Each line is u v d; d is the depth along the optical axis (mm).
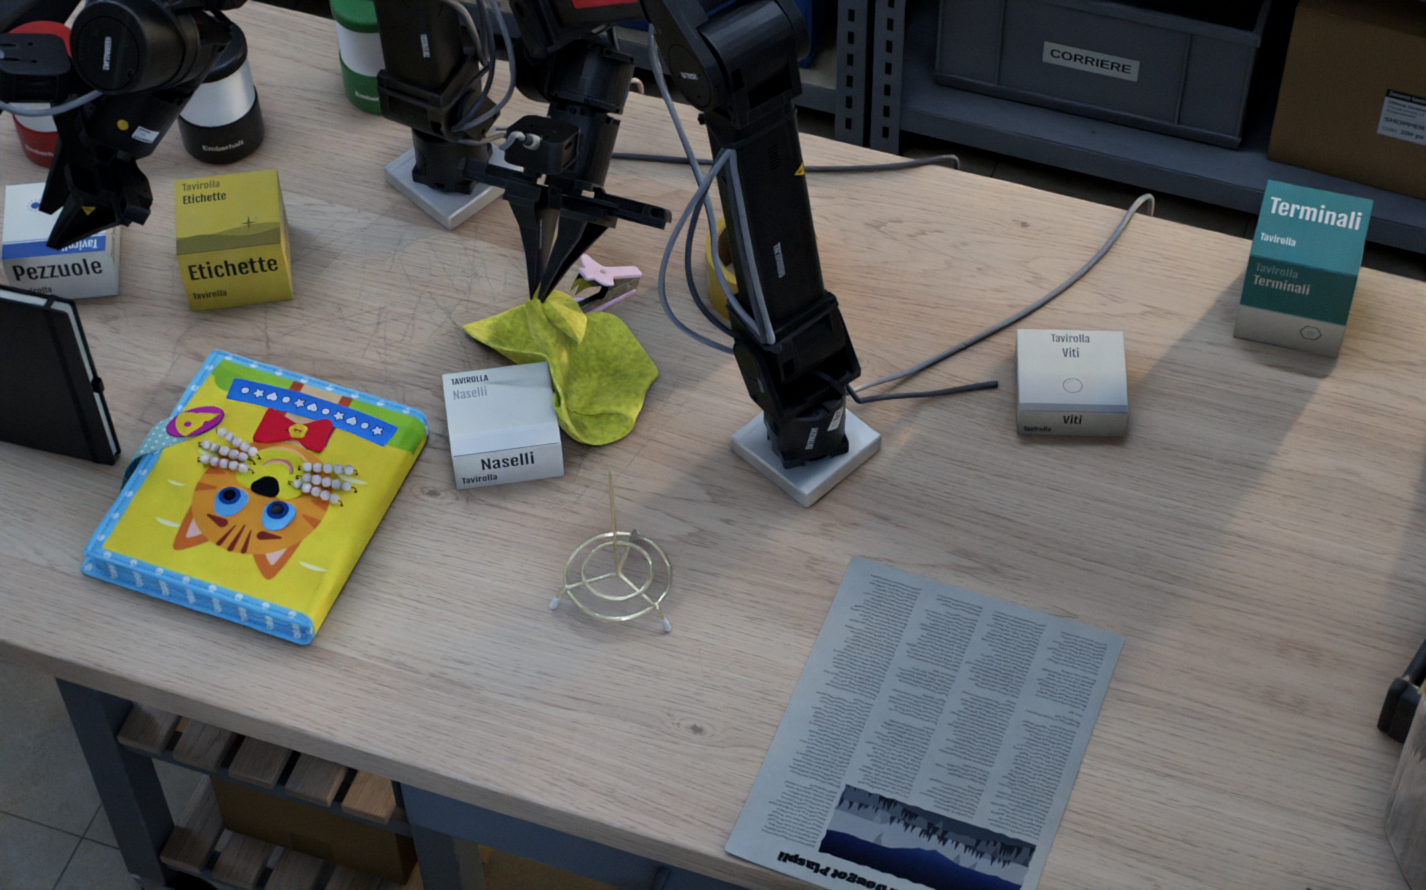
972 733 2051
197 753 2631
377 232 2367
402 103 2273
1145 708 2062
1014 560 2145
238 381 2227
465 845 2607
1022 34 3461
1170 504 2174
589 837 2039
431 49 2210
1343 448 2204
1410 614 2107
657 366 2271
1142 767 2031
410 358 2282
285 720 2073
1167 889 1970
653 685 2084
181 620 2130
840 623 2113
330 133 2440
